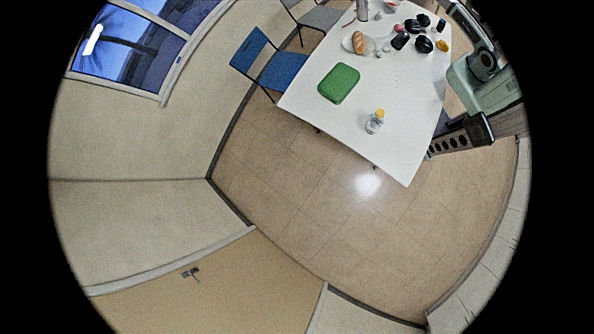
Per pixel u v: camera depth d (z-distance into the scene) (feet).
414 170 1.709
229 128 5.940
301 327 2.213
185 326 1.071
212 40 2.995
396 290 3.200
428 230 3.099
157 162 3.767
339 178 4.408
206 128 4.946
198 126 4.591
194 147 4.926
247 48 2.957
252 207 5.553
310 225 4.678
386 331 2.121
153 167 3.690
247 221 5.502
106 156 1.929
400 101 1.798
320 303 3.201
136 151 2.884
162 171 4.102
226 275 2.892
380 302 3.350
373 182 4.005
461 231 2.403
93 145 1.413
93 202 1.296
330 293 3.805
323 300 3.361
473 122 0.871
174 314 1.166
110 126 1.795
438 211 3.011
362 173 4.147
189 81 3.335
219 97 4.622
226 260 3.342
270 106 5.423
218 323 1.555
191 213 4.028
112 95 1.501
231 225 4.773
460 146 1.400
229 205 5.724
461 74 0.767
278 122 5.263
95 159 1.569
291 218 4.938
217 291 2.318
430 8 2.160
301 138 4.917
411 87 1.701
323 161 4.618
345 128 2.146
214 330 1.345
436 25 1.162
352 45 2.062
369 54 1.964
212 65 3.603
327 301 3.398
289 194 5.001
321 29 3.208
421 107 1.648
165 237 2.642
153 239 2.313
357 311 3.164
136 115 2.435
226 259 3.373
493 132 0.543
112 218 1.647
